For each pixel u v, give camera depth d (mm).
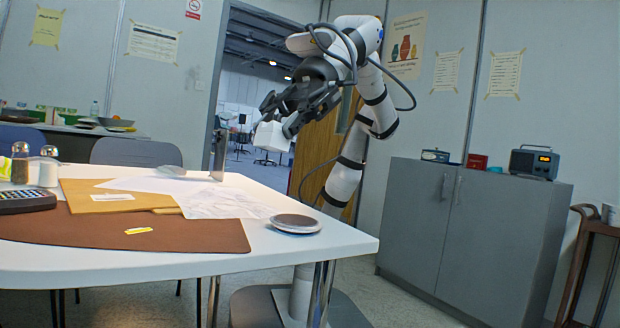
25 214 404
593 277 1444
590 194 1504
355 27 590
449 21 2299
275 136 416
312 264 964
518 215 1439
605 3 1450
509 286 1436
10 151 1124
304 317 981
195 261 381
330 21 3570
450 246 1720
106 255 347
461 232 1674
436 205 1816
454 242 1703
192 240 439
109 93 2472
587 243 1435
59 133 1731
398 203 2045
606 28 1456
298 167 3534
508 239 1467
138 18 2518
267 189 933
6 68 1989
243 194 801
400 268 1988
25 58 2067
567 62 1633
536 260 1350
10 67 2007
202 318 1387
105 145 1294
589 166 1519
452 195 1738
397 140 2635
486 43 2051
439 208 1798
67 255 325
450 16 2293
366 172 2905
